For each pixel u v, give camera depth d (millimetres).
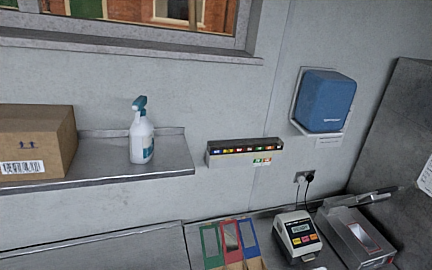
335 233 1519
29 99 919
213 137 1295
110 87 1005
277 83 1292
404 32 1473
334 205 1529
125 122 1089
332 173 1820
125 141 1077
